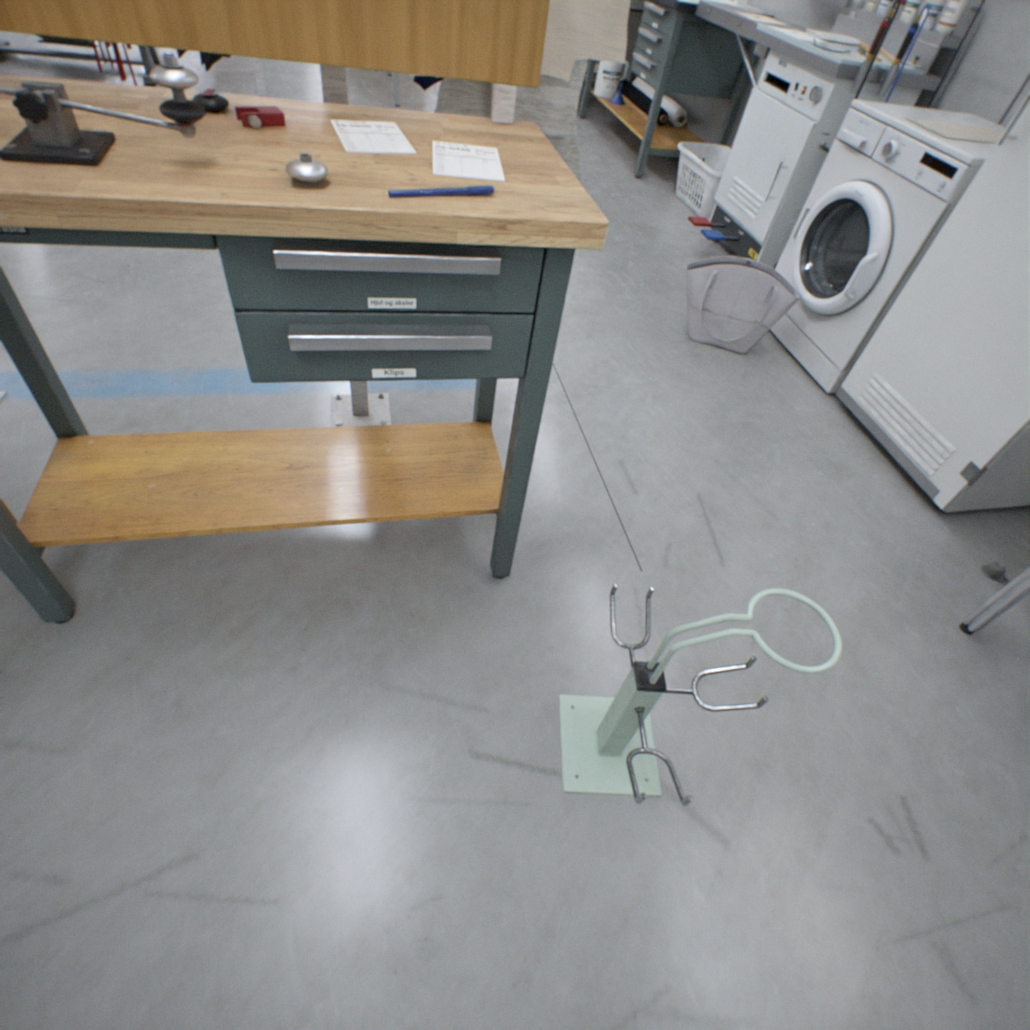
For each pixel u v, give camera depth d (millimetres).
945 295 1767
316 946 935
